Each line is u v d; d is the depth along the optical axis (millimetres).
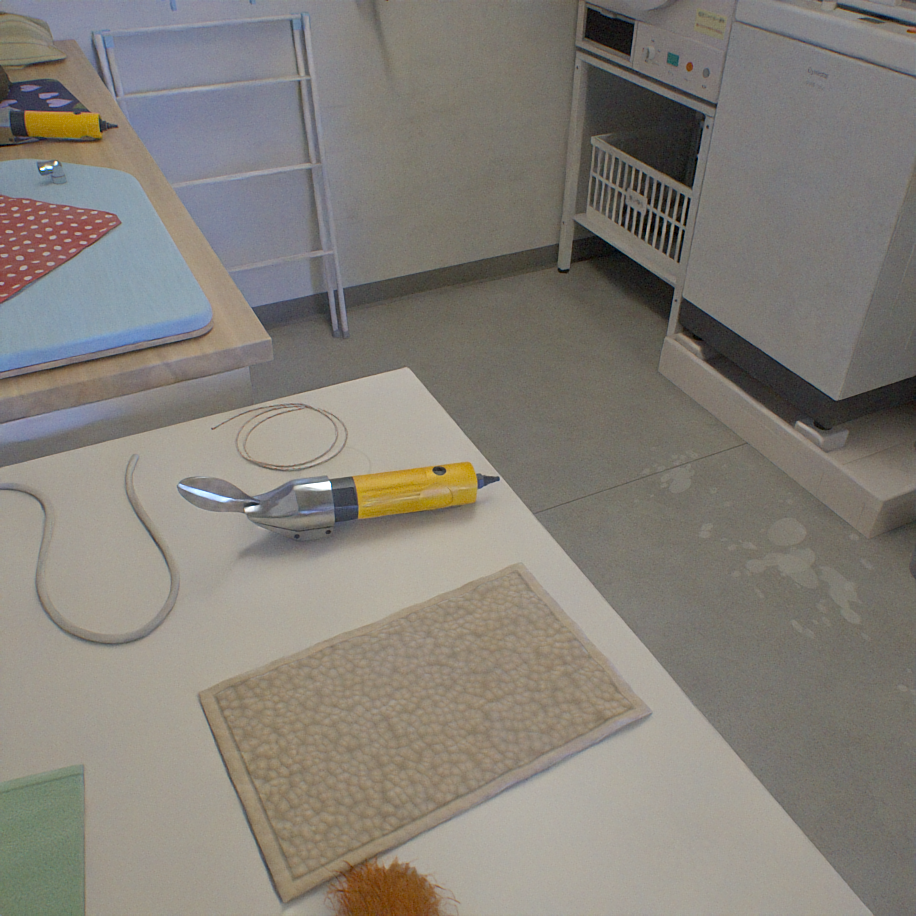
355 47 2373
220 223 2474
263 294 2652
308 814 598
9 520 832
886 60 1681
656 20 2291
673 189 2684
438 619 735
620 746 648
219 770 629
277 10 2236
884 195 1762
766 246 2081
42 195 1241
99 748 641
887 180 1747
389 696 676
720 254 2228
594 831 596
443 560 797
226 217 2472
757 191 2060
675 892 565
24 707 668
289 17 2234
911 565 1918
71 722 658
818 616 1823
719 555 1960
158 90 2216
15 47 1825
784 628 1796
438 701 671
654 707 675
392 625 729
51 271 1059
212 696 674
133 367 950
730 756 643
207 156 2357
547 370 2551
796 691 1674
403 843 588
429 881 560
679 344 2453
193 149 2331
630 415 2379
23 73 1824
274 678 685
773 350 2151
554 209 2955
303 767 624
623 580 1896
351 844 582
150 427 997
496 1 2475
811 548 1982
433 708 664
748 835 595
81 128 1487
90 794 613
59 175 1269
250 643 719
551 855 583
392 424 960
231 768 624
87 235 1130
